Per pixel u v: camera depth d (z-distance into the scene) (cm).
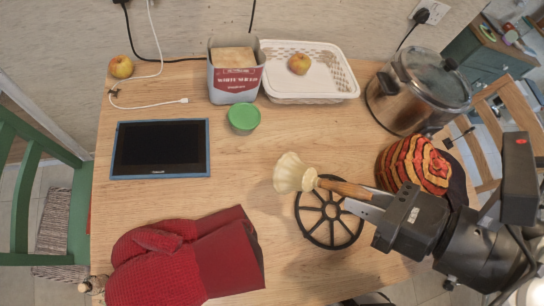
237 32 50.9
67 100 76.8
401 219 23.3
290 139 58.9
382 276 48.9
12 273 100.8
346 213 51.8
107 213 48.0
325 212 51.3
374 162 59.4
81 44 56.4
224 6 54.3
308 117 62.0
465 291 121.1
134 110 57.6
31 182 56.5
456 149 65.6
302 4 55.5
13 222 48.4
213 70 47.7
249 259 40.7
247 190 53.1
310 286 46.9
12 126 48.9
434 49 72.1
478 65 100.4
